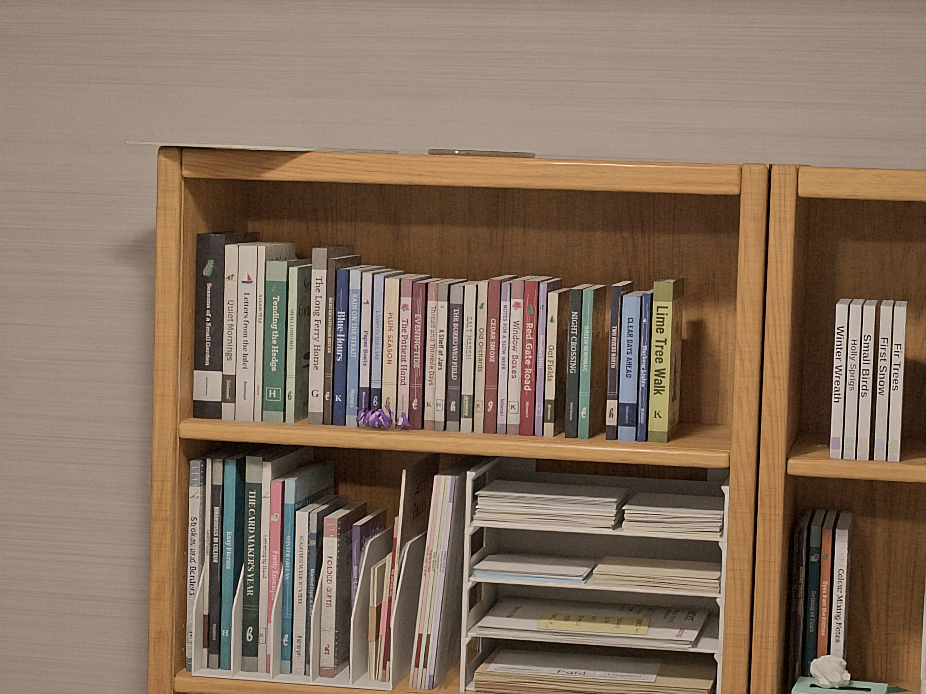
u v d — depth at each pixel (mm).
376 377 3008
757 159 3164
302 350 3064
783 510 2863
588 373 2953
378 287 2998
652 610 3133
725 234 3155
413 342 2996
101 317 3364
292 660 3067
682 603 3167
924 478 2830
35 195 3370
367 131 3267
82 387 3377
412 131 3254
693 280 3168
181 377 3023
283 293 3026
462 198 3222
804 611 3024
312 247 3269
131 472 3372
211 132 3311
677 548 3163
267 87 3290
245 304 3035
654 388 2943
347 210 3255
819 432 3149
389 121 3259
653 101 3185
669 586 2952
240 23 3291
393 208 3242
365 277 3002
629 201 3177
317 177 2944
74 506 3393
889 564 3144
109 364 3366
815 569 3003
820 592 2982
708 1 3161
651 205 3171
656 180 2860
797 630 2991
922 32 3109
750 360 2851
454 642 3036
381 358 3007
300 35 3275
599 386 3042
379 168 2927
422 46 3243
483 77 3229
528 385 2968
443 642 2998
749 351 2850
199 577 3064
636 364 2946
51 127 3357
